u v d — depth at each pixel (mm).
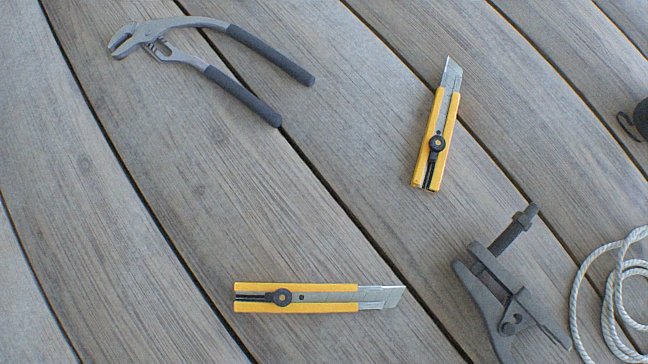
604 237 455
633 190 471
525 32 533
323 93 502
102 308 432
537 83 511
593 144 488
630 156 490
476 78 511
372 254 450
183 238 453
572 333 418
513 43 528
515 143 487
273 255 449
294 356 420
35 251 449
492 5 553
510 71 515
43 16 550
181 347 423
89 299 435
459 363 417
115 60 518
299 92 502
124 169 491
